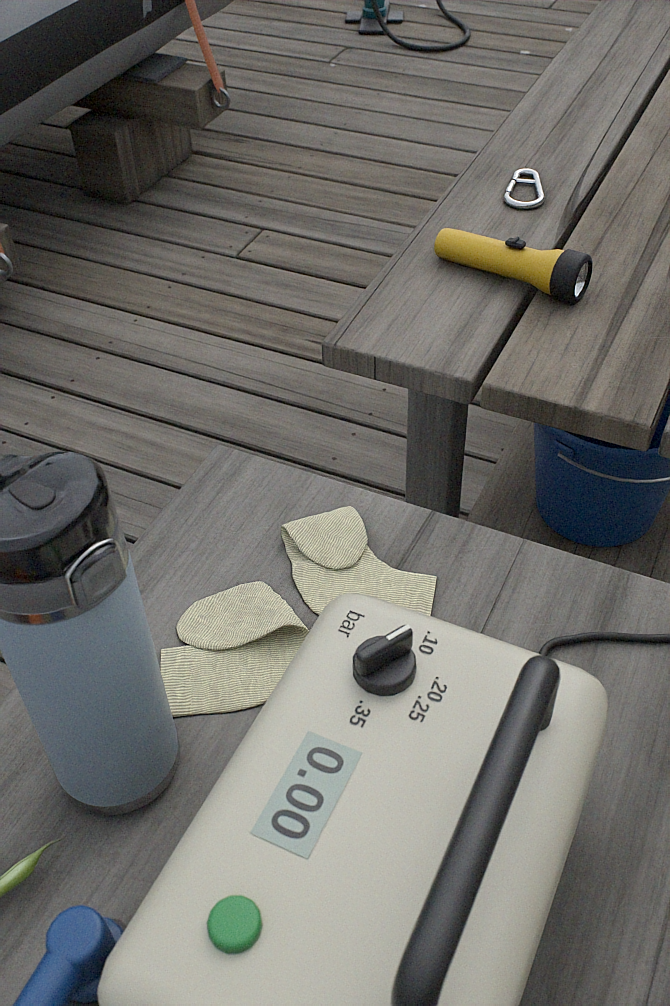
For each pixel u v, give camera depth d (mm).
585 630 716
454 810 457
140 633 536
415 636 530
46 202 2522
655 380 859
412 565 766
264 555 779
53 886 591
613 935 560
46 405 1920
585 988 540
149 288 2214
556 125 1233
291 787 468
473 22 3351
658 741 648
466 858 385
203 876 438
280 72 3090
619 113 1252
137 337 2077
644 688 678
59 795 634
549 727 487
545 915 442
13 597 467
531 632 716
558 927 564
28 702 542
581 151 1179
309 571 758
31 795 635
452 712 495
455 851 388
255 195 2511
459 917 371
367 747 482
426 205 2447
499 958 412
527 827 451
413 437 1205
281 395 1920
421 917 372
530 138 1209
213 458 864
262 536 794
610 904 573
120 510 1703
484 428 1830
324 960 411
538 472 1334
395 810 458
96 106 2446
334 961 410
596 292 960
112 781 586
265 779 472
